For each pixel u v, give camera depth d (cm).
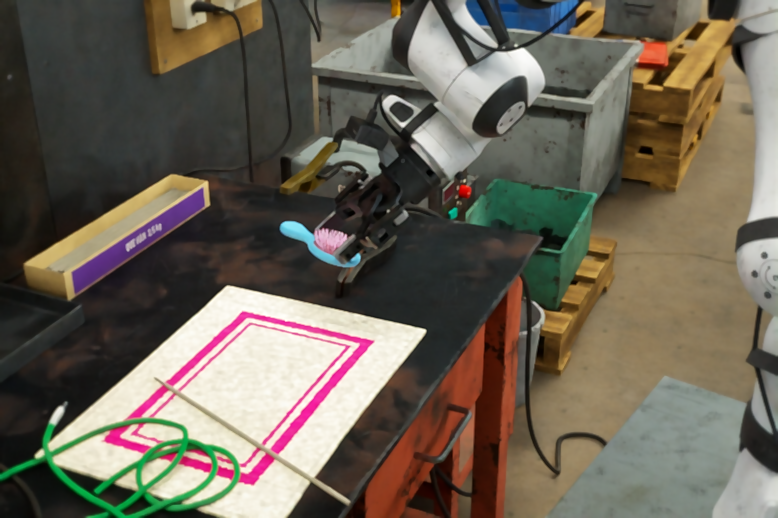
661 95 366.0
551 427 252.6
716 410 119.1
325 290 150.9
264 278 154.3
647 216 360.9
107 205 181.3
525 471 237.7
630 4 412.3
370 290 150.8
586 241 302.0
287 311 144.7
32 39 157.1
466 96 119.2
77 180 172.7
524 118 315.2
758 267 79.3
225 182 186.9
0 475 111.9
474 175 314.0
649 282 318.1
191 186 177.9
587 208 292.1
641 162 380.6
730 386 267.9
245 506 108.5
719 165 402.3
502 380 172.3
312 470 113.7
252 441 117.6
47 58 160.8
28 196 162.8
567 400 262.7
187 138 199.9
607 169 354.5
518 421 254.9
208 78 202.6
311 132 247.1
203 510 108.2
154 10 180.2
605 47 361.0
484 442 179.7
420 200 130.9
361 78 329.7
